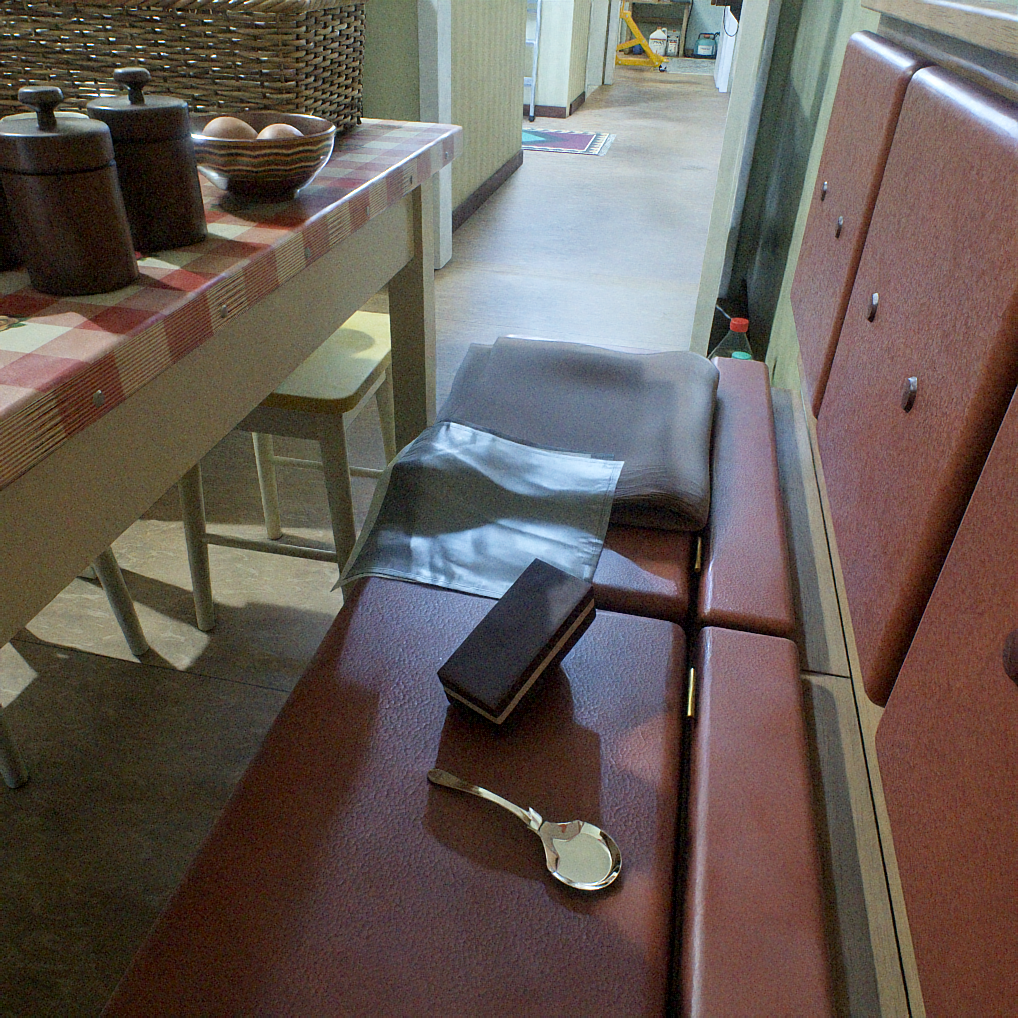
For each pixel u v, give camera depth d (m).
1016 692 0.306
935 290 0.474
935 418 0.441
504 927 0.471
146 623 1.333
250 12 0.697
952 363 0.428
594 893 0.490
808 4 2.030
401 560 0.747
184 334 0.472
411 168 0.809
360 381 1.075
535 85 5.317
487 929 0.469
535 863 0.504
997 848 0.303
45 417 0.375
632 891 0.491
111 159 0.465
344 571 0.774
